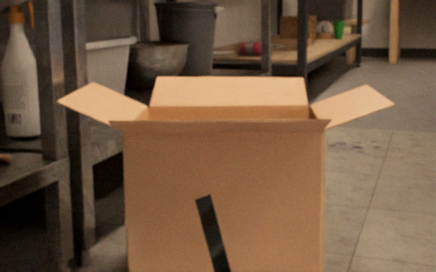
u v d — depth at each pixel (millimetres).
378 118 2606
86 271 1157
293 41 3398
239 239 926
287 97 1138
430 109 2799
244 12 4056
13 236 1339
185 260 936
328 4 4739
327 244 1267
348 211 1464
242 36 4038
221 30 3635
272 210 916
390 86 3563
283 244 924
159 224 928
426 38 5263
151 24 2734
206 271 937
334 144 2148
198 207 919
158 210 924
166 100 1142
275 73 2678
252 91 1163
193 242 930
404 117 2619
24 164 1053
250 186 911
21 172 1003
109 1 2373
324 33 4153
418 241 1276
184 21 2192
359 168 1836
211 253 930
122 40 1544
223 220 922
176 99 1144
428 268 1147
